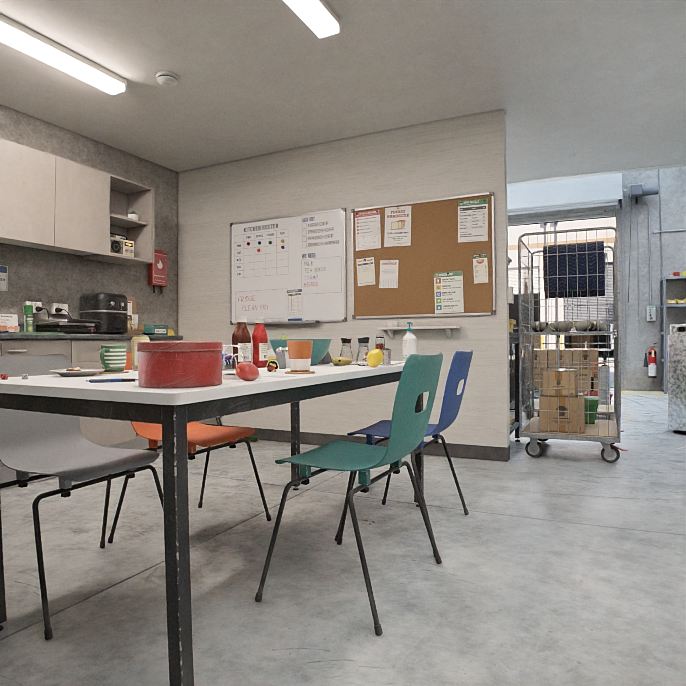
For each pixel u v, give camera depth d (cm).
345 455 184.1
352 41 275.6
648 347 829.4
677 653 130.9
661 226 827.7
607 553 198.4
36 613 154.4
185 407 112.6
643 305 840.4
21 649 134.9
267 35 268.9
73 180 356.1
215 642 141.5
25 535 219.7
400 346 392.4
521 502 266.3
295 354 166.8
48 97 329.7
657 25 254.9
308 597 168.1
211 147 427.5
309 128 392.0
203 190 476.1
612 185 811.7
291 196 434.3
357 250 406.1
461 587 173.8
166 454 110.7
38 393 124.1
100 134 393.8
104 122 372.2
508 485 298.7
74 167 356.7
